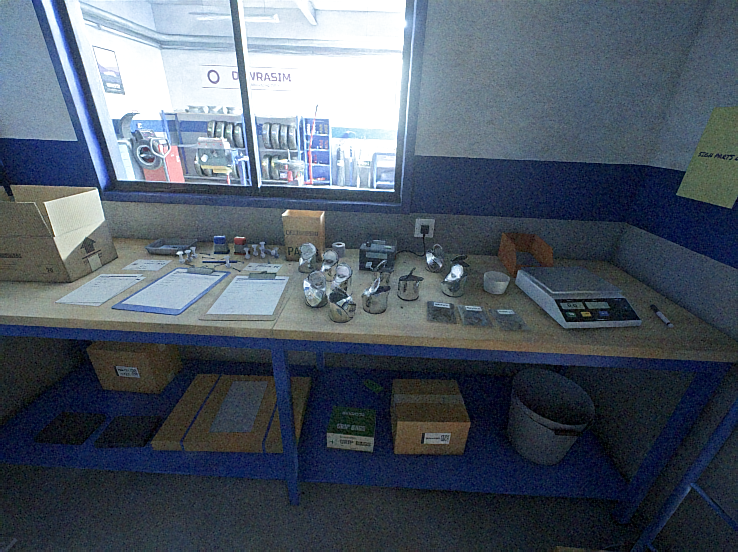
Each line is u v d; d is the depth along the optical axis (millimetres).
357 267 1347
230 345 991
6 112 1343
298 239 1336
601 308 1016
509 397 1689
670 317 1072
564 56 1191
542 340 929
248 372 1785
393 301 1101
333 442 1373
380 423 1514
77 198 1137
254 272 1267
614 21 1142
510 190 1404
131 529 1237
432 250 1307
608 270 1417
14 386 1525
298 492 1308
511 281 1279
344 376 1784
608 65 1198
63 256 1100
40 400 1562
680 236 1174
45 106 1328
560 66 1205
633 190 1386
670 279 1206
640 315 1077
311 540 1226
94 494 1345
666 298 1195
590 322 978
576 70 1209
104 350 1522
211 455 1341
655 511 1221
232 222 1513
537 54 1192
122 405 1553
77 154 1405
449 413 1335
